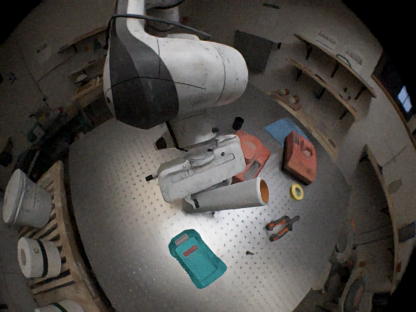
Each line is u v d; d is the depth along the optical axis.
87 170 0.482
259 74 1.113
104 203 0.424
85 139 0.565
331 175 0.510
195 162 0.243
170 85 0.086
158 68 0.073
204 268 0.276
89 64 0.856
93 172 0.478
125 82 0.071
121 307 0.262
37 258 0.163
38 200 0.275
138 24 0.057
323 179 0.495
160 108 0.098
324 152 0.587
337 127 0.658
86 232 0.370
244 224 0.408
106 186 0.453
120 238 0.375
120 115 0.098
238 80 0.118
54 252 0.253
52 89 0.806
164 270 0.340
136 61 0.062
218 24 0.923
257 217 0.418
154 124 0.117
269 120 0.655
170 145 0.240
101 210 0.411
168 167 0.238
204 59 0.087
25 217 0.200
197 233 0.337
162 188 0.246
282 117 0.688
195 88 0.102
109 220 0.403
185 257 0.295
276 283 0.308
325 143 0.710
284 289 0.291
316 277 0.287
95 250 0.346
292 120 0.689
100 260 0.332
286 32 0.476
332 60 0.325
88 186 0.449
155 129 0.582
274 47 0.715
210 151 0.285
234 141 0.274
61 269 0.251
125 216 0.409
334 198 0.446
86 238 0.360
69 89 1.016
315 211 0.420
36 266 0.145
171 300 0.295
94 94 1.028
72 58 0.703
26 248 0.142
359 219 0.601
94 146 0.541
